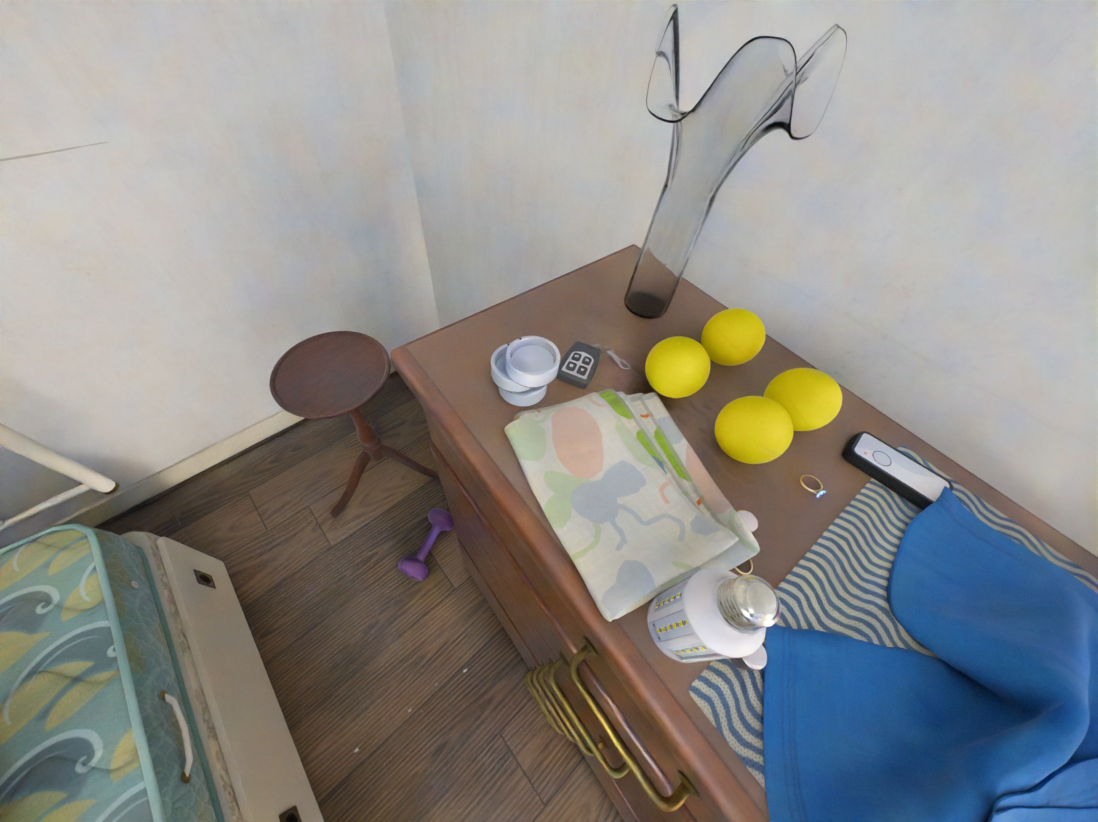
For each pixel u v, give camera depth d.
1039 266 0.398
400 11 0.924
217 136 0.918
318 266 1.268
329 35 0.932
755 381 0.458
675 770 0.358
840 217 0.496
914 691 0.287
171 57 0.801
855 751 0.266
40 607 0.760
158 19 0.761
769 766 0.259
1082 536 0.479
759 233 0.576
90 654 0.724
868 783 0.251
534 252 1.001
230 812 0.724
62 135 0.776
